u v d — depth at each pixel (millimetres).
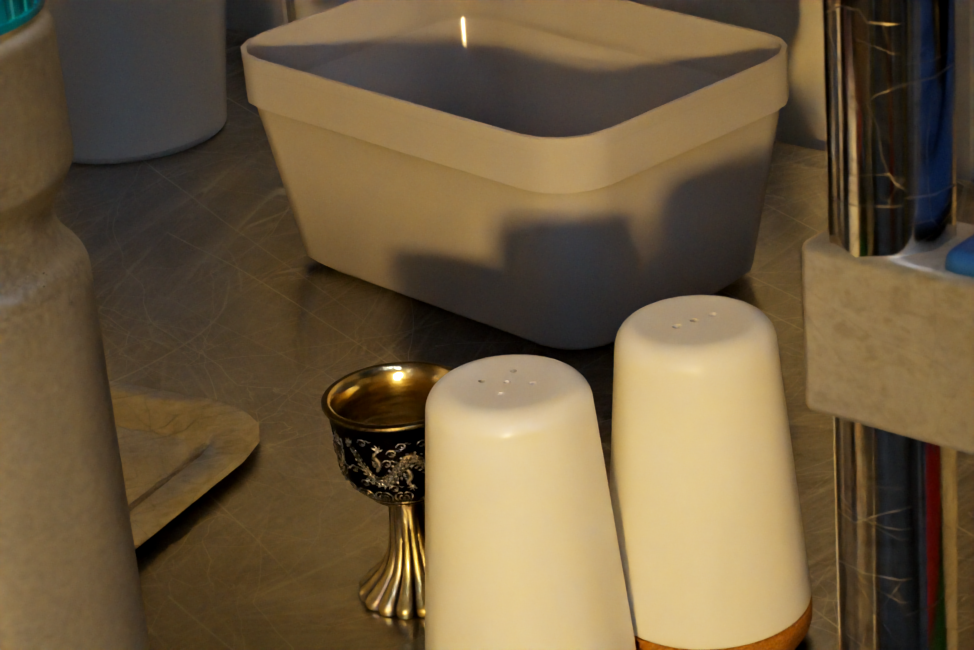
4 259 660
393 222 977
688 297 737
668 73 1013
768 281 990
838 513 519
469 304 967
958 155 1089
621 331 725
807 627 750
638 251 931
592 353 945
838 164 485
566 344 939
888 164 479
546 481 685
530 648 699
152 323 1001
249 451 885
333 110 968
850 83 475
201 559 830
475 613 699
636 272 935
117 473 706
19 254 663
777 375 721
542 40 1060
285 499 862
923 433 493
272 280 1029
